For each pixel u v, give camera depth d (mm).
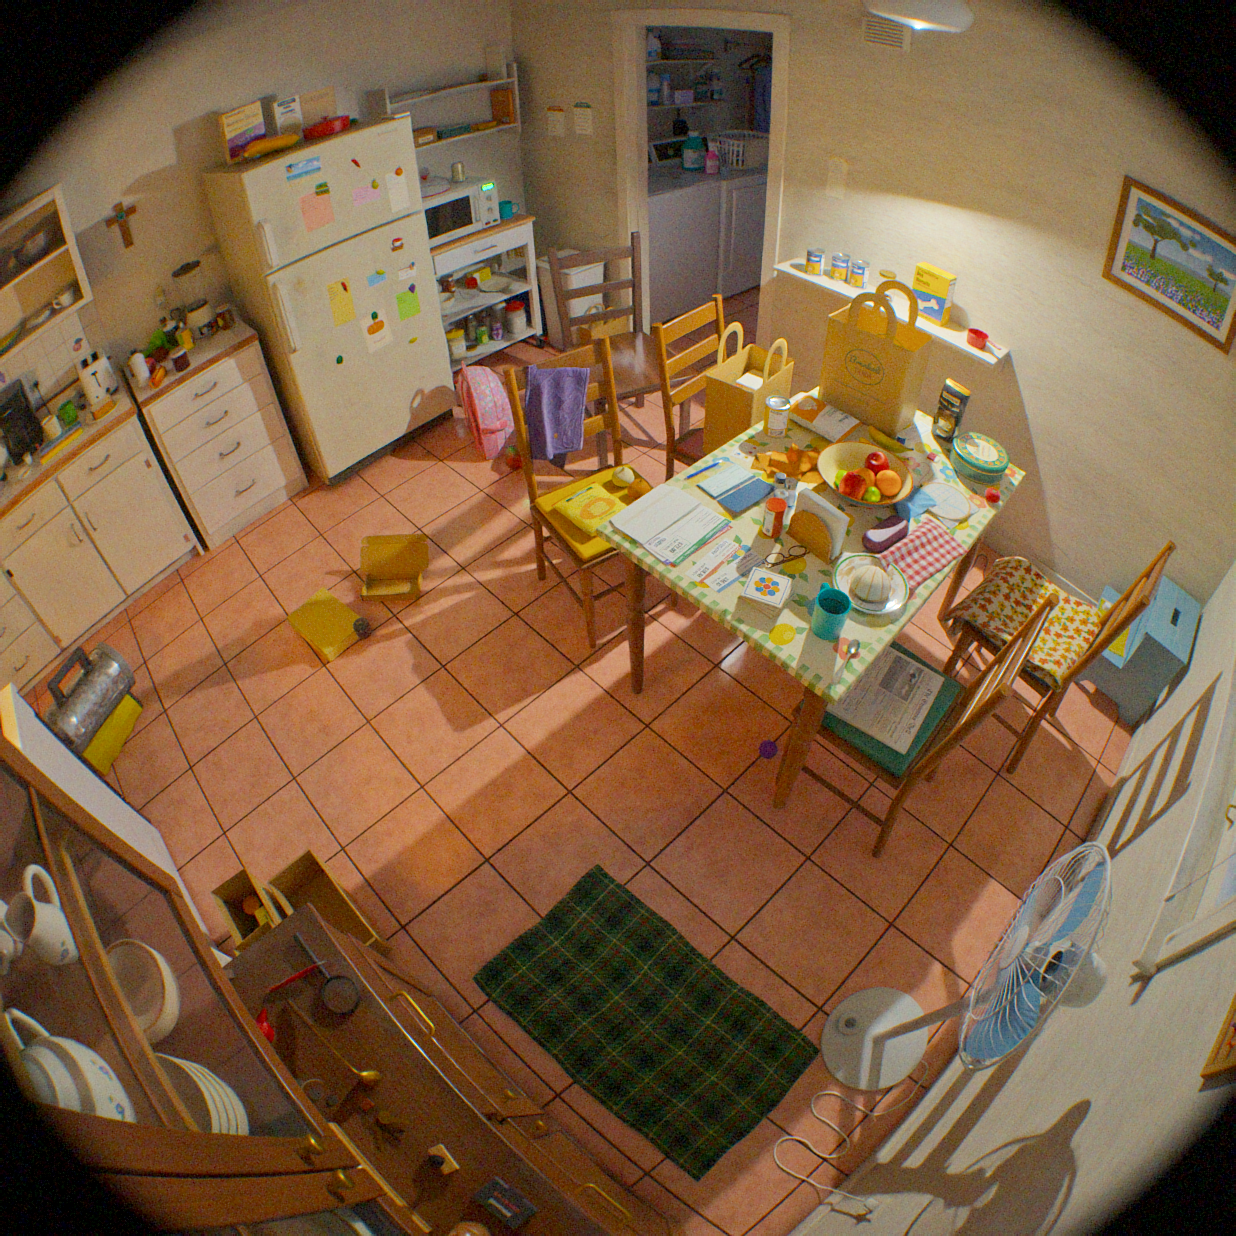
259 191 1930
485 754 2273
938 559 1746
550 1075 1621
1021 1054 1166
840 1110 1512
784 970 1801
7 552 2000
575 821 2121
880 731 1749
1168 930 899
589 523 2201
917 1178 1044
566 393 2198
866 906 1906
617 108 2712
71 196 1723
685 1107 1550
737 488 1926
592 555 2186
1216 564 1923
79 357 2266
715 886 1977
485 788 2195
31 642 2286
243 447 2767
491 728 2335
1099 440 2120
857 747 1748
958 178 1895
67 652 2553
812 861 2012
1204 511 1871
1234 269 1257
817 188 2366
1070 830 1990
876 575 1635
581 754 2269
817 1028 1680
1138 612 1442
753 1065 1620
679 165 3852
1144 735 2051
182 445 2509
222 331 2548
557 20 2490
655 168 3768
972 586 2689
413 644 2563
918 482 1950
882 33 1601
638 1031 1700
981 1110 1096
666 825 2107
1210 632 1806
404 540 2727
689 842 2069
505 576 2764
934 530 1799
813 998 1740
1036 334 2082
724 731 2310
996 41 1356
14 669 2248
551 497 2349
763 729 2310
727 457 2015
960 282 2195
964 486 1943
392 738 2312
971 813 2071
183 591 2785
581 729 2328
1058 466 2339
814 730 1729
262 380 2646
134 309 2372
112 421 2155
